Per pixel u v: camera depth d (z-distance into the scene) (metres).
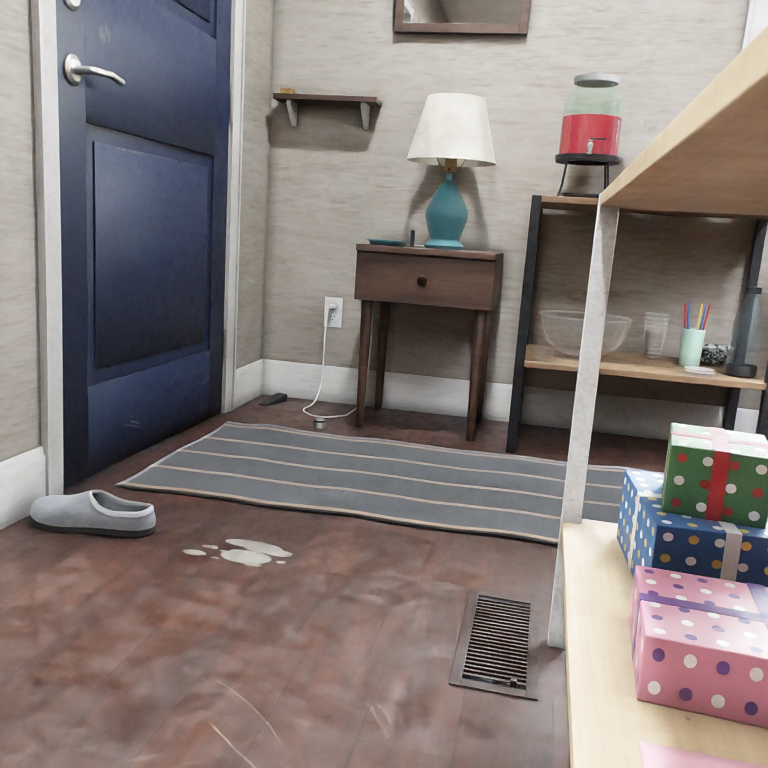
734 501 0.988
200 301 2.498
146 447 2.244
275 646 1.258
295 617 1.355
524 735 1.079
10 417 1.653
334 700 1.126
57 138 1.695
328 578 1.513
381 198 2.891
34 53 1.609
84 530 1.647
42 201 1.662
